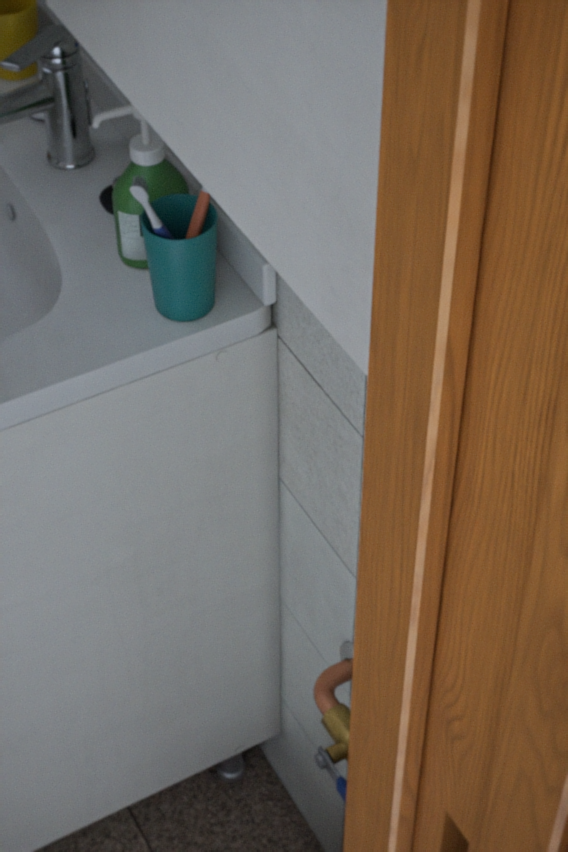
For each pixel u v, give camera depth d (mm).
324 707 1494
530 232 378
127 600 1551
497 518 451
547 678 432
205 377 1392
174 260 1301
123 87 805
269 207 682
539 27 343
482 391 431
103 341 1341
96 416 1352
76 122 1492
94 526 1449
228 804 1952
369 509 509
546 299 382
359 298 630
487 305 411
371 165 576
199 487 1492
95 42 821
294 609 1658
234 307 1374
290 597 1655
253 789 1967
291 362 1399
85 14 819
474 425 443
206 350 1369
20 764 1644
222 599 1636
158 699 1699
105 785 1760
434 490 464
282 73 619
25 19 1591
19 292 1554
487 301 410
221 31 660
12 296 1556
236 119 681
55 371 1313
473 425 444
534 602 422
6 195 1552
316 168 622
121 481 1427
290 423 1460
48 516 1406
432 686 547
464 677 518
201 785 1972
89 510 1430
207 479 1490
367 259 609
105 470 1405
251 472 1518
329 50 574
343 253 628
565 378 364
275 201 674
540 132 358
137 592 1551
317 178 625
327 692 1503
